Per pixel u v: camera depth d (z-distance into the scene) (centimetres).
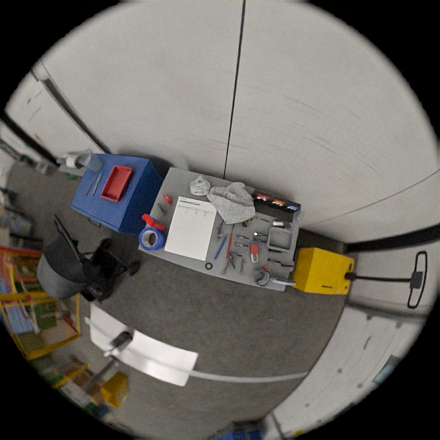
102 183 71.5
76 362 88.4
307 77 21.9
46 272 47.6
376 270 101.7
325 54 10.9
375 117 17.7
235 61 25.1
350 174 49.8
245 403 90.0
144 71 30.5
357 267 142.2
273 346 125.7
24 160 139.4
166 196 69.5
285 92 30.8
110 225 65.7
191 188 71.4
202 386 107.2
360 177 47.0
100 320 129.6
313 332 126.6
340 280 96.4
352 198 65.3
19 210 170.1
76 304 131.7
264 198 66.5
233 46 19.8
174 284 146.8
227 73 30.3
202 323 136.2
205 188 70.6
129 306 138.5
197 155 84.5
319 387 57.2
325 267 100.7
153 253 67.6
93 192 69.7
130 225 75.4
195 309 140.3
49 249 56.3
